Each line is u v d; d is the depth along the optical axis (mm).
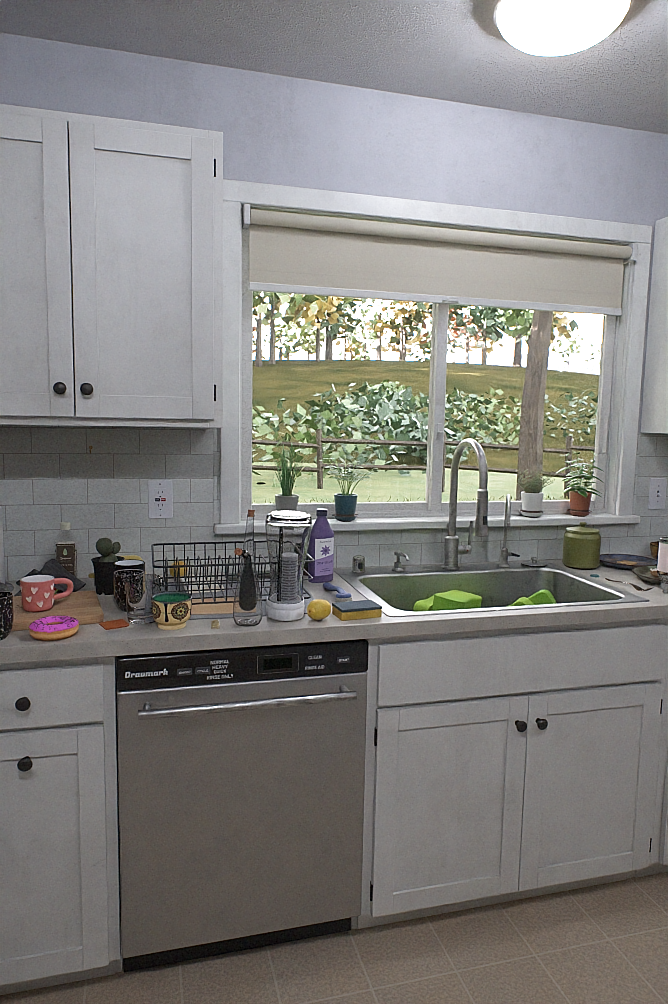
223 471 2212
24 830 1596
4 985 1713
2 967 1612
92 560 1952
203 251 1817
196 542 2090
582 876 2028
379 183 2253
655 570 2307
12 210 1696
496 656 1864
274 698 1655
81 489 2114
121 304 1787
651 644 1996
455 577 2342
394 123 2243
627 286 2533
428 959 1856
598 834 2035
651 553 2583
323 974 1799
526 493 2508
